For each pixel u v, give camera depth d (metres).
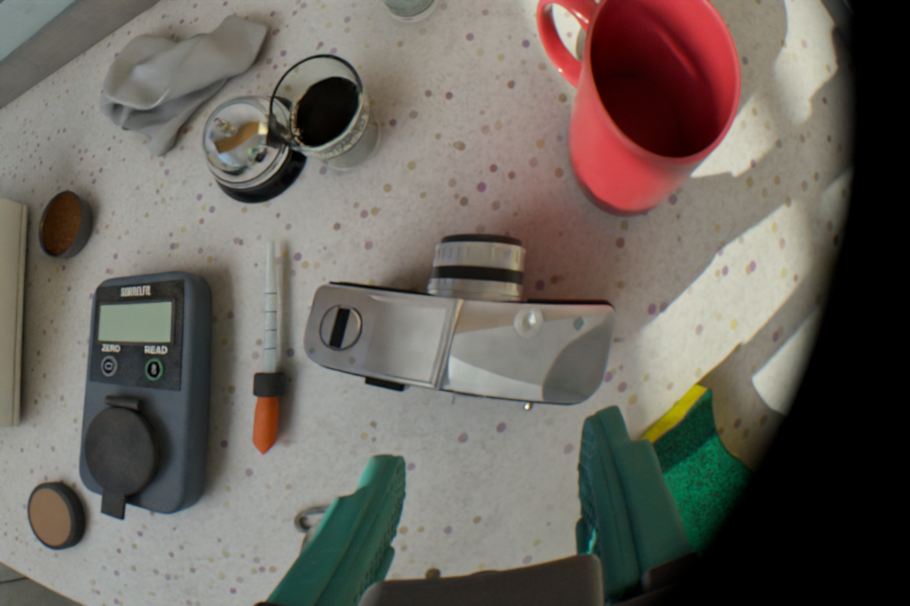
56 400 0.365
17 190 0.565
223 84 0.378
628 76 0.131
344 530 0.062
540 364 0.089
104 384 0.302
